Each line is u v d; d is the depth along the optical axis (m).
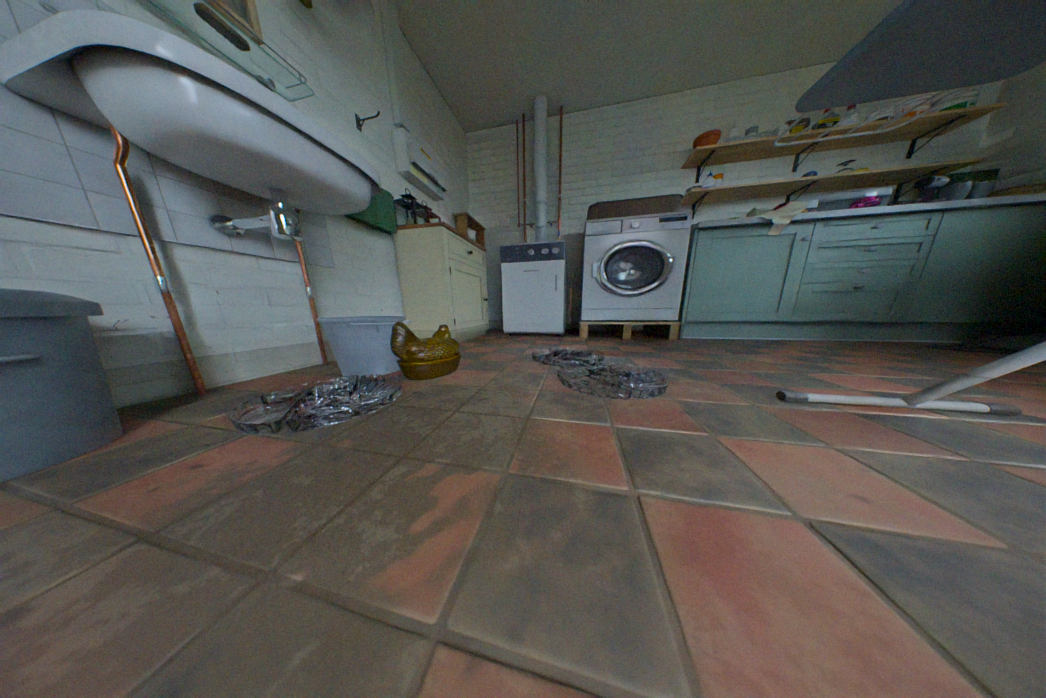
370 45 1.107
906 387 0.601
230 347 0.691
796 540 0.214
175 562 0.202
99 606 0.172
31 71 0.376
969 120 1.327
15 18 0.412
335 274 0.982
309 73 0.866
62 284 0.461
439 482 0.291
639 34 1.322
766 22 1.272
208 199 0.633
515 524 0.233
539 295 1.640
